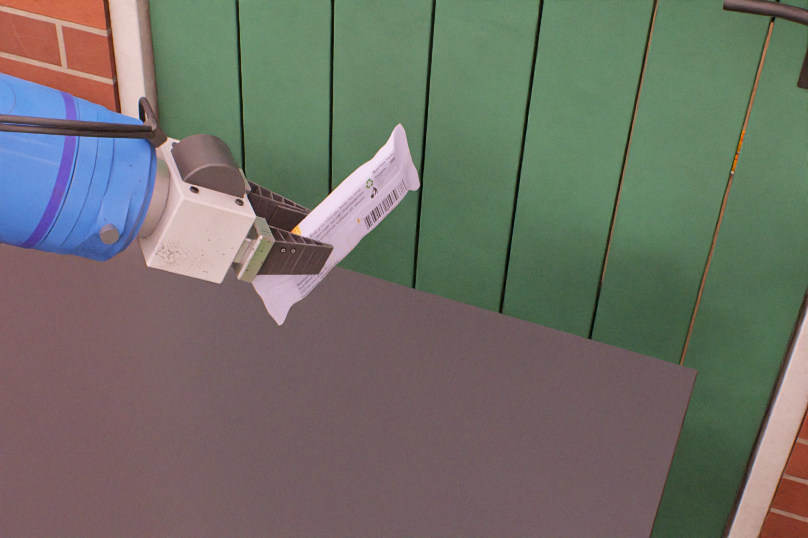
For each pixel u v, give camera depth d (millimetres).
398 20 1607
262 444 1238
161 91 1806
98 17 1721
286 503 1191
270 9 1659
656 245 1695
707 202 1627
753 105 1521
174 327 1338
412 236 1823
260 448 1234
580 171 1661
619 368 1326
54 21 1751
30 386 1274
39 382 1279
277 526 1173
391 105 1692
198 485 1201
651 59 1527
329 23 1644
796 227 1607
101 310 1351
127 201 831
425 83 1654
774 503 1881
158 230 869
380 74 1667
